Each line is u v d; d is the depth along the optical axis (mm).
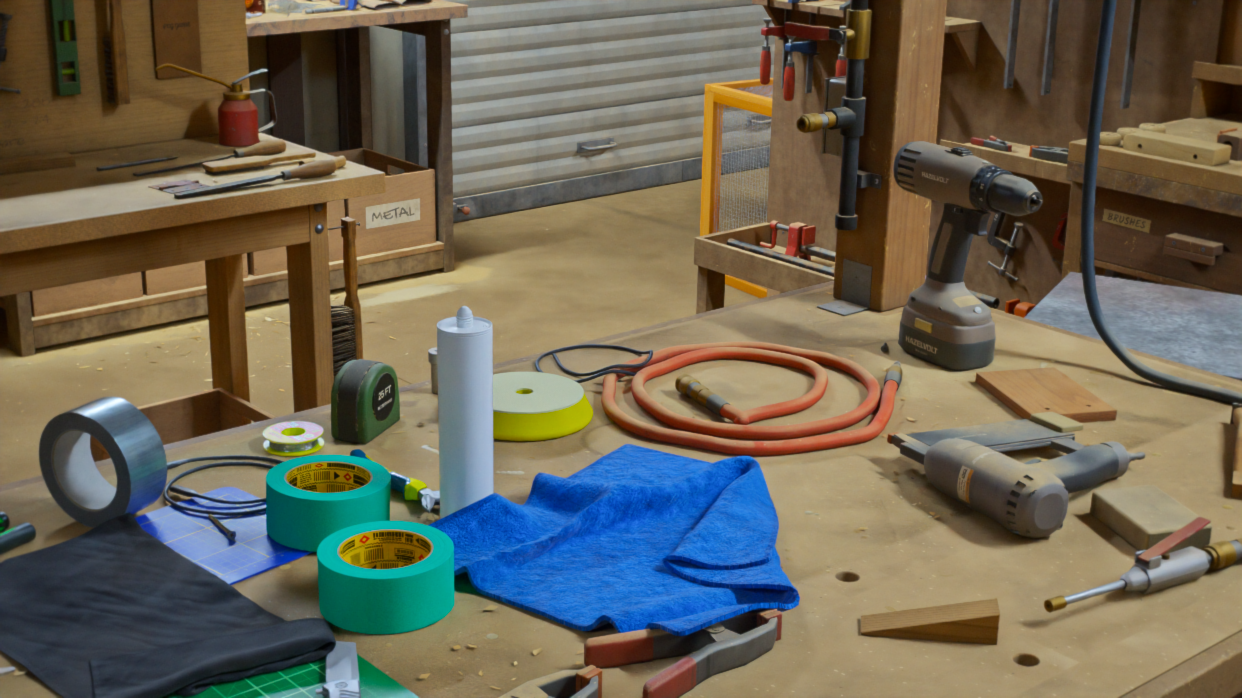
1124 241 3248
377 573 1378
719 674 1334
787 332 2170
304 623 1375
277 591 1457
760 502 1610
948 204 2018
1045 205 3983
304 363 3136
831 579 1497
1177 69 3655
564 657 1356
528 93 6246
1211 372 2051
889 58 2160
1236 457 1738
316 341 3093
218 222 2902
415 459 1745
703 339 2137
